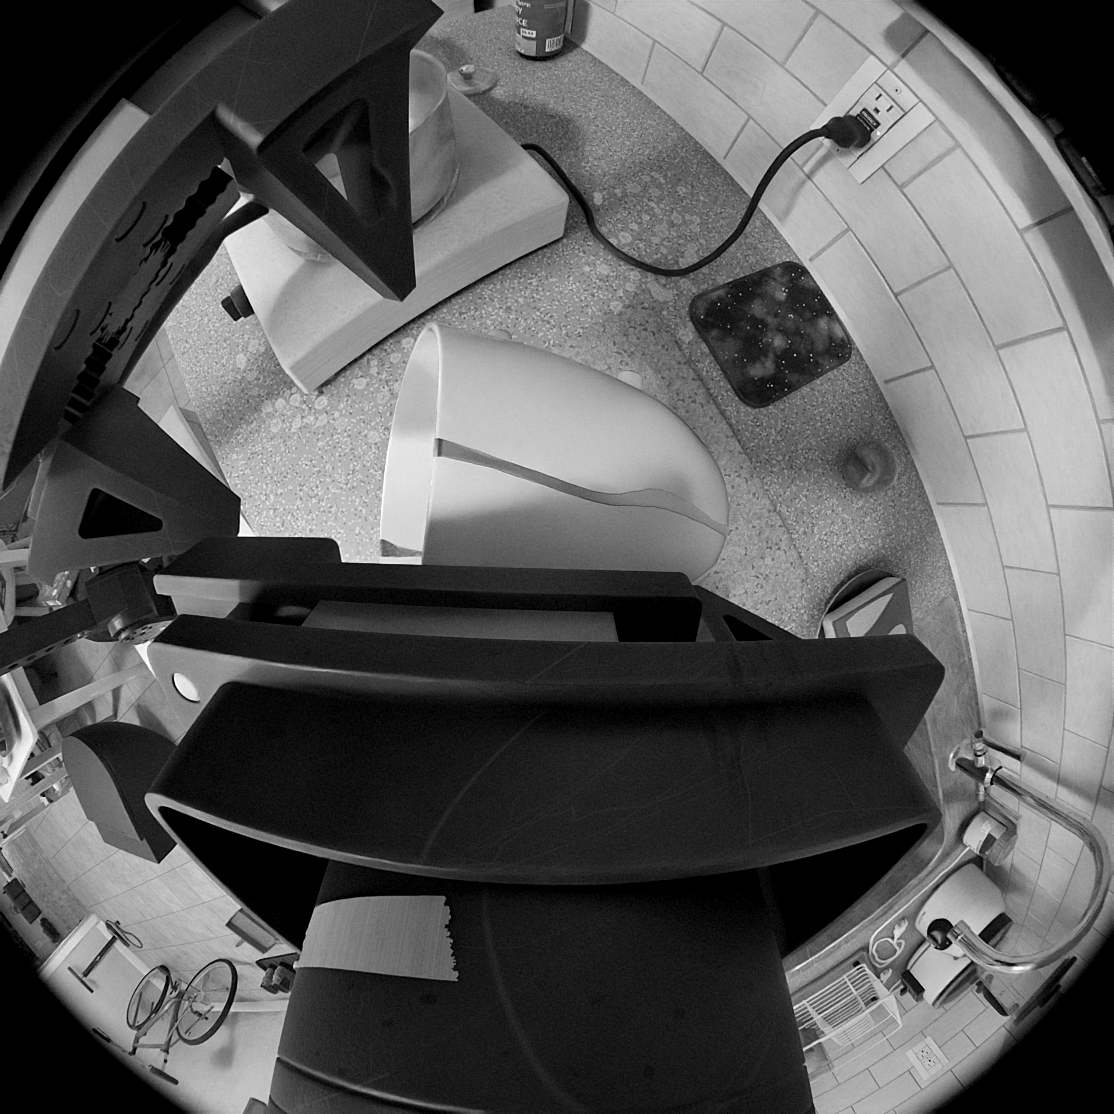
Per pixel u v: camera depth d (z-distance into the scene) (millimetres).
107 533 60
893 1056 374
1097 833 171
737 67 226
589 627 56
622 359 372
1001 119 82
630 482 95
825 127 188
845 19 105
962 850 492
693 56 247
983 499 331
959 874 474
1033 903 340
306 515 368
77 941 975
